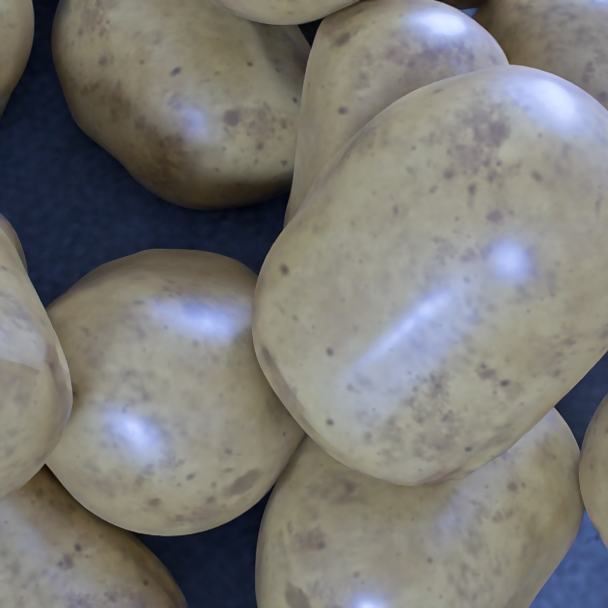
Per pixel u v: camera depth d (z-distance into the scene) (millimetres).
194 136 386
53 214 436
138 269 351
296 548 331
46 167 443
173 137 387
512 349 293
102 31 396
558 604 385
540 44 398
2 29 371
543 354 295
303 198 371
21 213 435
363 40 352
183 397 317
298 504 337
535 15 401
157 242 432
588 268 284
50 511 334
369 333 296
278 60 398
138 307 326
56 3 473
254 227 436
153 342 320
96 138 408
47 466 348
